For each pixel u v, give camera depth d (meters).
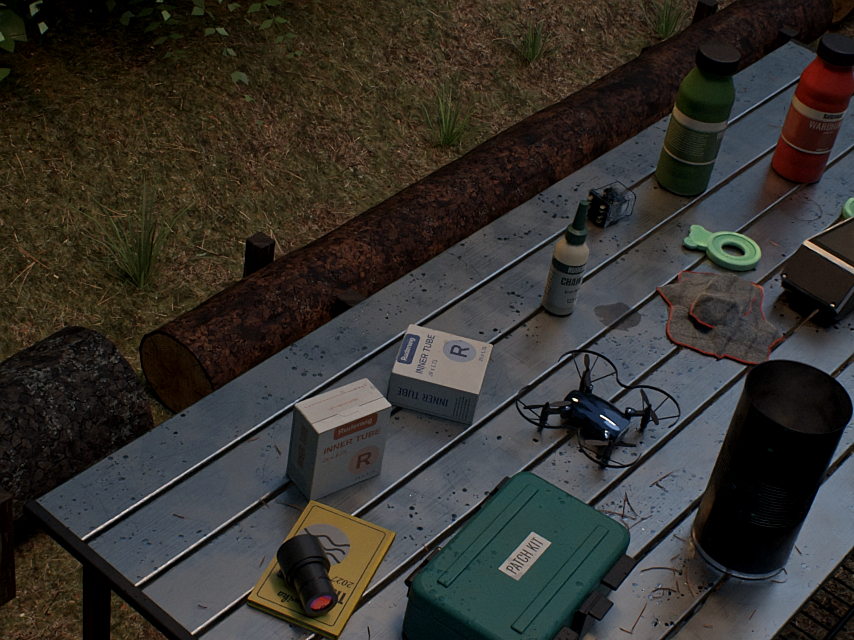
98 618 1.563
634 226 1.937
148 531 1.433
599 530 1.413
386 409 1.472
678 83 3.429
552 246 1.879
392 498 1.510
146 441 1.524
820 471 1.410
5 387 2.268
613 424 1.595
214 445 1.532
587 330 1.759
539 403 1.650
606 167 2.036
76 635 2.231
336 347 1.675
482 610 1.324
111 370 2.353
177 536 1.433
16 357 2.356
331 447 1.455
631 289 1.832
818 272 1.817
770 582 1.492
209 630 1.354
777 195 2.041
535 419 1.599
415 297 1.763
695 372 1.727
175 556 1.414
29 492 2.240
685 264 1.888
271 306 2.601
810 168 2.053
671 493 1.570
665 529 1.530
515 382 1.671
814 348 1.792
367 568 1.424
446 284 1.790
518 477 1.457
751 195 2.032
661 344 1.758
